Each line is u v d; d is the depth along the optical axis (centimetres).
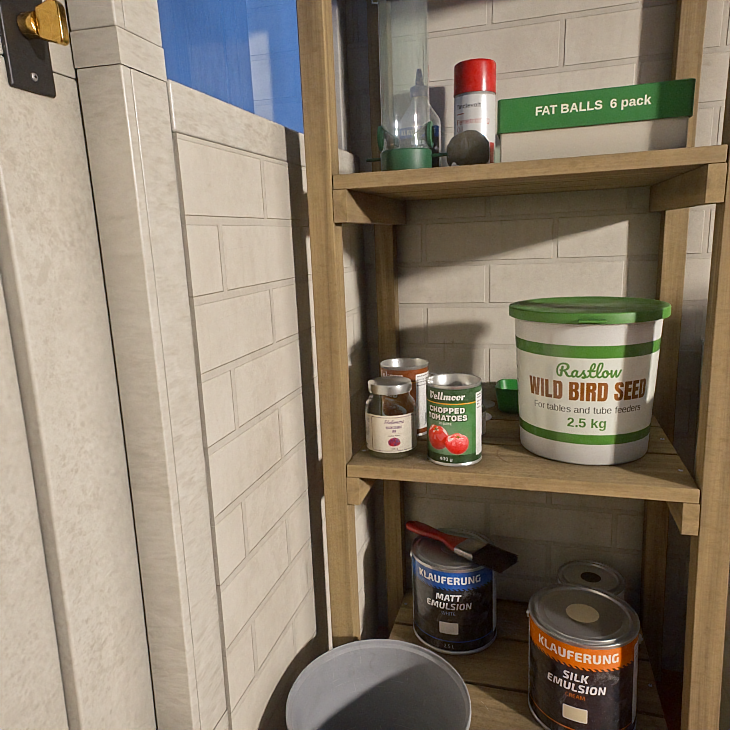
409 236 110.8
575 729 85.8
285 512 80.1
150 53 51.9
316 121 75.0
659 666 110.9
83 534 51.4
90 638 52.6
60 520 48.9
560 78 99.1
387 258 108.9
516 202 104.7
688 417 104.4
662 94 68.2
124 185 50.4
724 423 69.6
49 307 47.4
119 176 50.4
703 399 71.3
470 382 85.0
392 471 81.8
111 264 52.3
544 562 116.6
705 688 76.4
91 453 52.0
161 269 53.6
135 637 58.4
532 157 73.3
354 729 85.3
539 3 97.8
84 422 51.2
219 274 62.5
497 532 117.9
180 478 57.1
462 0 100.7
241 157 66.7
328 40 74.0
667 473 76.7
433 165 97.1
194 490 59.4
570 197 102.3
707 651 75.4
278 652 78.9
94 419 52.3
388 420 83.1
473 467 80.8
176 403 56.2
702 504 72.0
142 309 52.4
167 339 54.6
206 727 62.8
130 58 49.4
